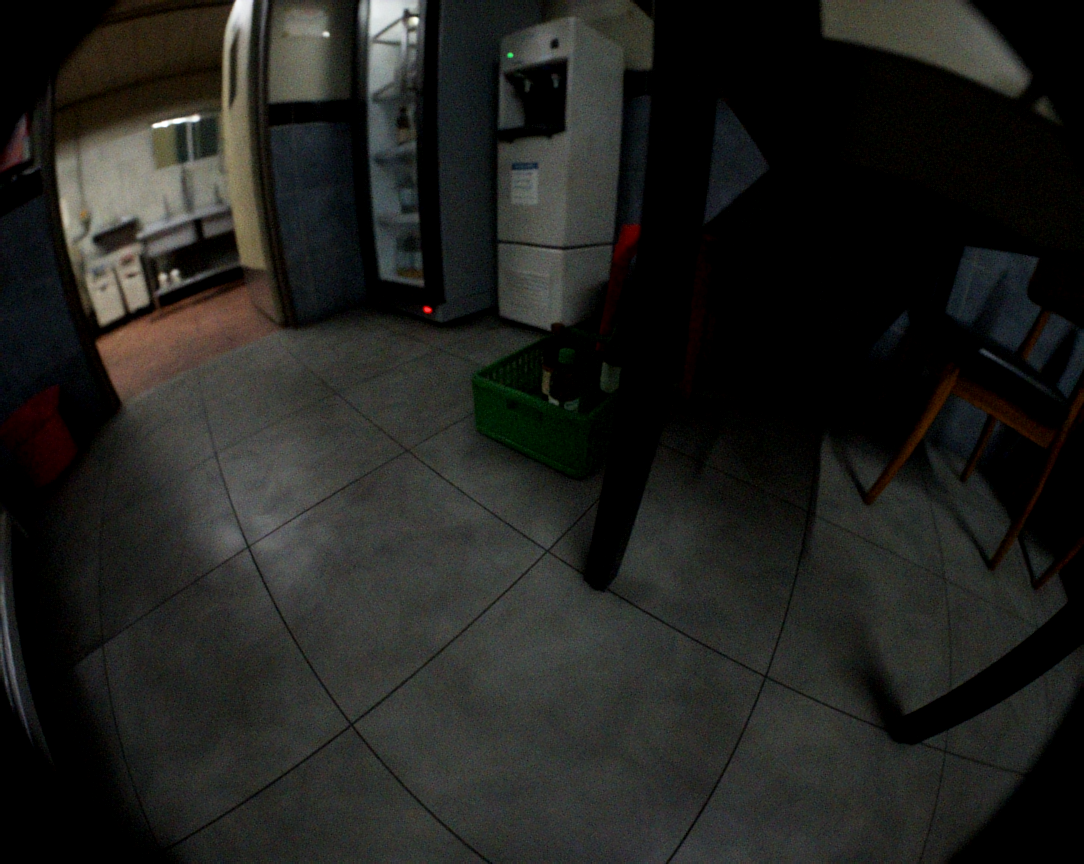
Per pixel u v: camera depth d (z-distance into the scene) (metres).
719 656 0.420
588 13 0.887
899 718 0.265
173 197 2.272
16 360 0.406
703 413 0.948
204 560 0.480
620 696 0.385
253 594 0.452
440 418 0.892
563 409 0.663
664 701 0.375
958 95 0.060
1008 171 0.083
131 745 0.170
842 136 0.224
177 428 0.807
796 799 0.227
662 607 0.495
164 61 1.127
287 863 0.147
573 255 1.189
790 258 0.994
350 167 1.330
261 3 0.570
